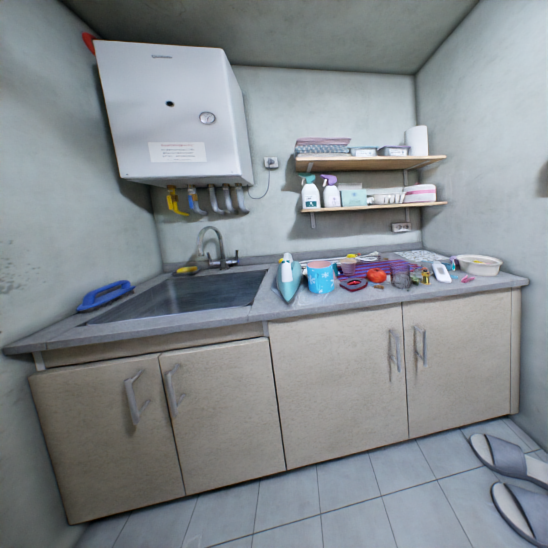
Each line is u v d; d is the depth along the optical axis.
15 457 0.406
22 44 0.491
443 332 0.597
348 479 0.578
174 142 0.652
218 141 0.673
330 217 1.017
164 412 0.486
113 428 0.470
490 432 0.676
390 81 1.001
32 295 0.458
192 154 0.664
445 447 0.641
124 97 0.619
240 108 0.820
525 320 0.629
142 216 0.817
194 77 0.644
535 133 0.552
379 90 0.997
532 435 0.646
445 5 0.669
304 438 0.555
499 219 0.675
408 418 0.606
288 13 0.667
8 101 0.454
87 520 0.481
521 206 0.605
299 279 0.652
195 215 0.914
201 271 0.894
